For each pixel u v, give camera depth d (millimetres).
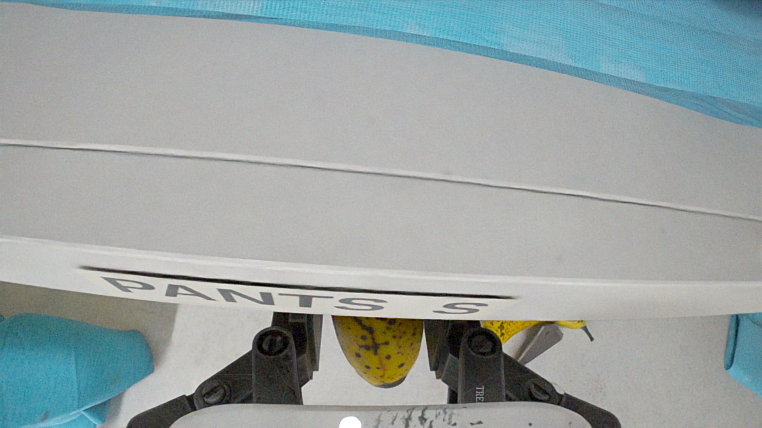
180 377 412
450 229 71
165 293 78
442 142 78
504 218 74
